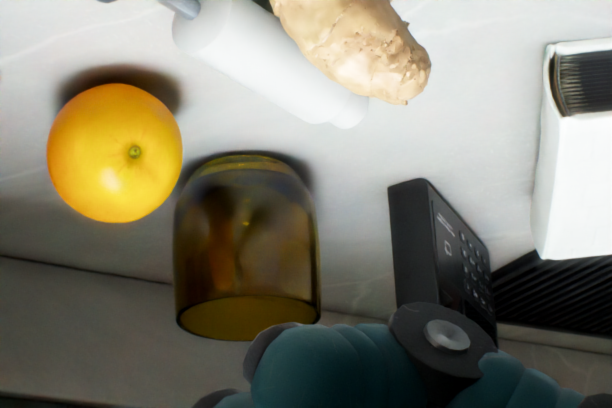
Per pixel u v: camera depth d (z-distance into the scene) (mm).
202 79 560
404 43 301
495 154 650
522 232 756
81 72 548
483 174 673
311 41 299
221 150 629
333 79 305
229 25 472
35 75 547
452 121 612
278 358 112
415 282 650
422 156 648
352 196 691
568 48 543
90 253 750
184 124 600
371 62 298
